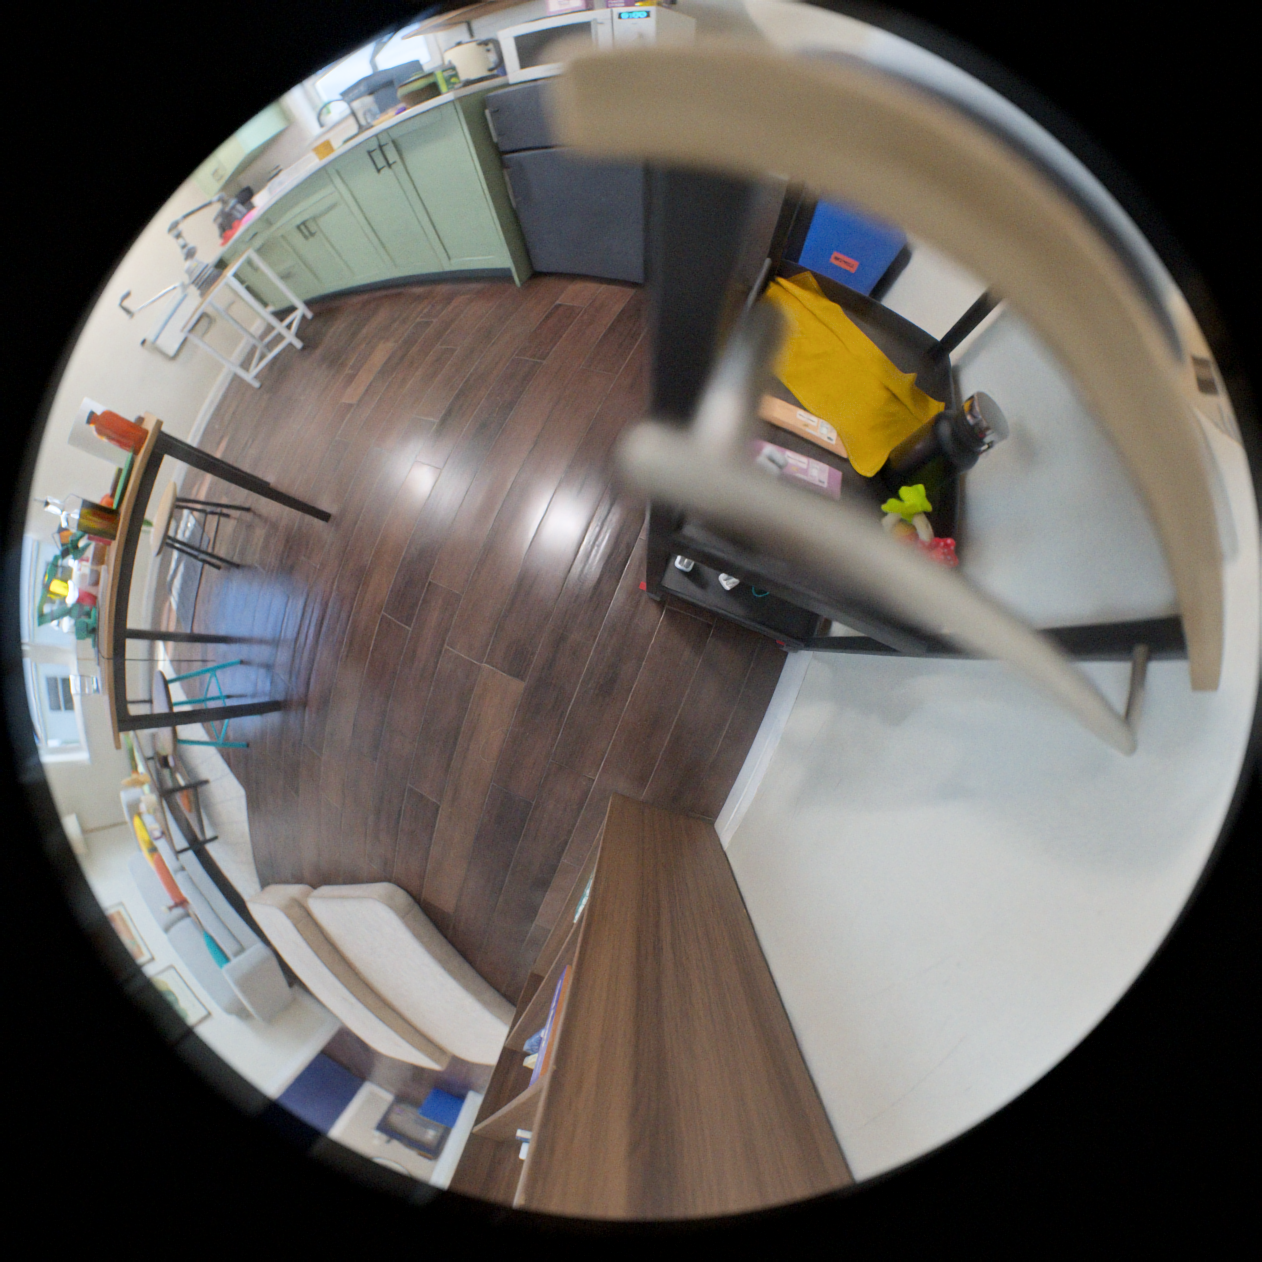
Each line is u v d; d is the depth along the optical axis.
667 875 0.531
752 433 0.066
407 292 1.033
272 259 0.538
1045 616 0.201
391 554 0.896
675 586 0.738
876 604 0.372
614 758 0.839
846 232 0.562
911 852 0.257
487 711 0.852
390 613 0.879
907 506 0.305
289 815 0.800
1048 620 0.196
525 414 0.934
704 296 0.077
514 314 0.985
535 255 0.881
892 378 0.394
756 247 0.776
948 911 0.162
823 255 0.694
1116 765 0.073
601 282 0.997
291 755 0.829
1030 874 0.106
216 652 0.868
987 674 0.266
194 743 0.527
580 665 0.862
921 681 0.378
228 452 0.982
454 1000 0.615
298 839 0.789
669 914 0.418
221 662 0.864
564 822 0.821
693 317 0.087
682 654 0.863
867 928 0.239
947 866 0.200
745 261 0.072
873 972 0.183
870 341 0.413
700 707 0.850
